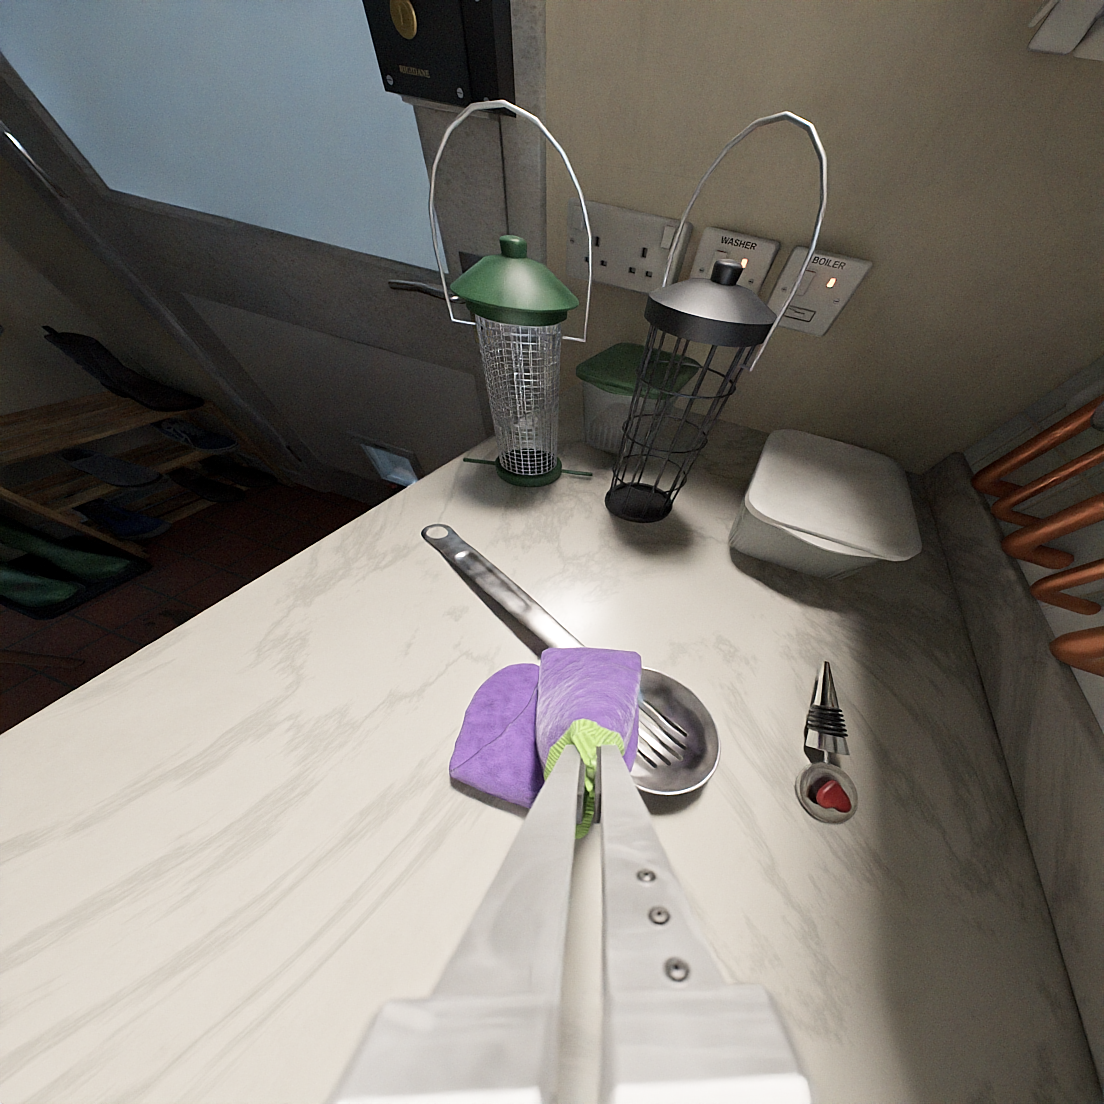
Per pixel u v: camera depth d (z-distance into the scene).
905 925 0.195
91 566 1.055
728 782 0.230
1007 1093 0.161
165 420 1.142
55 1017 0.141
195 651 0.240
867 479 0.371
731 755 0.242
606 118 0.362
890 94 0.298
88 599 1.032
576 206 0.402
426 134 0.421
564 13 0.319
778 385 0.524
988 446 0.472
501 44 0.327
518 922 0.059
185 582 1.119
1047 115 0.283
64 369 0.995
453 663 0.258
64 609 0.997
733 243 0.387
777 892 0.197
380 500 1.374
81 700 0.212
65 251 0.796
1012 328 0.391
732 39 0.302
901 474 0.383
